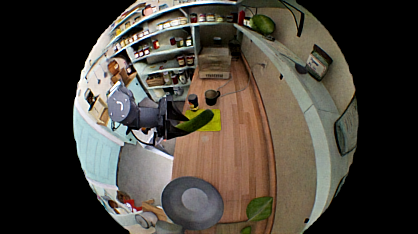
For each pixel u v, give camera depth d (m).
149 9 0.388
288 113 0.381
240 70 0.967
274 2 0.133
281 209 0.262
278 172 0.400
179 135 0.296
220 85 0.825
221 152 0.541
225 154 0.535
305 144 0.257
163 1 0.428
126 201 0.643
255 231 0.265
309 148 0.233
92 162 0.464
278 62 0.182
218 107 0.701
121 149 1.293
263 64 0.572
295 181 0.260
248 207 0.275
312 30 0.103
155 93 1.710
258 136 0.589
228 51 0.787
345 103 0.079
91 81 0.448
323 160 0.067
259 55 0.649
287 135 0.381
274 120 0.510
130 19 0.448
